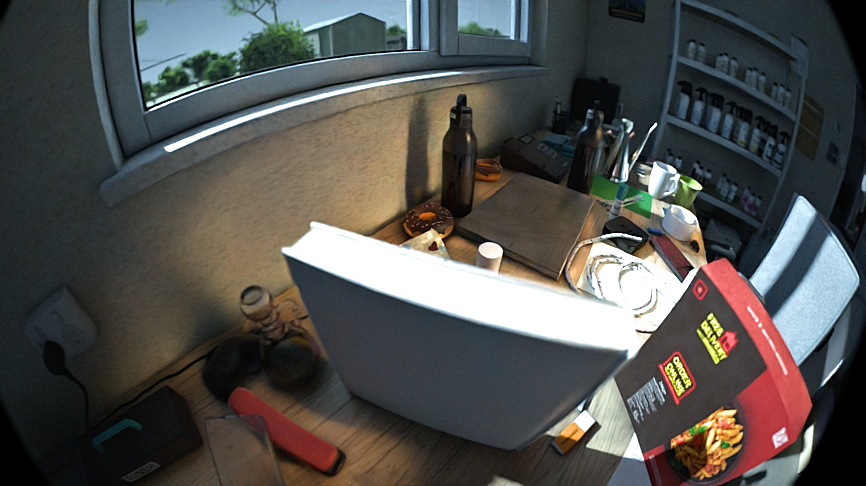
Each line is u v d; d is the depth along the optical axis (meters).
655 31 1.268
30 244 0.092
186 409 0.228
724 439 0.082
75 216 0.157
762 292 0.394
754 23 0.591
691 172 1.400
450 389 0.188
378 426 0.270
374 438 0.256
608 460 0.195
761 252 1.013
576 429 0.234
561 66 1.285
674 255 0.460
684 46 1.157
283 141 0.381
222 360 0.283
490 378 0.158
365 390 0.274
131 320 0.243
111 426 0.130
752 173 1.063
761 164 0.832
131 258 0.237
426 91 0.539
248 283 0.406
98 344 0.190
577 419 0.245
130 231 0.231
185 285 0.314
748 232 1.193
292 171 0.411
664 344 0.210
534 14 0.982
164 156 0.231
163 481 0.132
